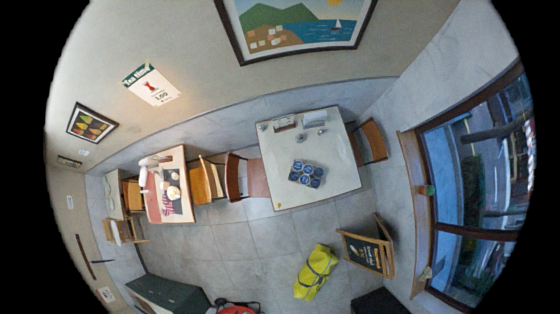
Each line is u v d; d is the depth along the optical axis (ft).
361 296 4.570
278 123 3.588
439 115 2.569
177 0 0.696
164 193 3.602
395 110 3.685
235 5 1.012
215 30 1.268
